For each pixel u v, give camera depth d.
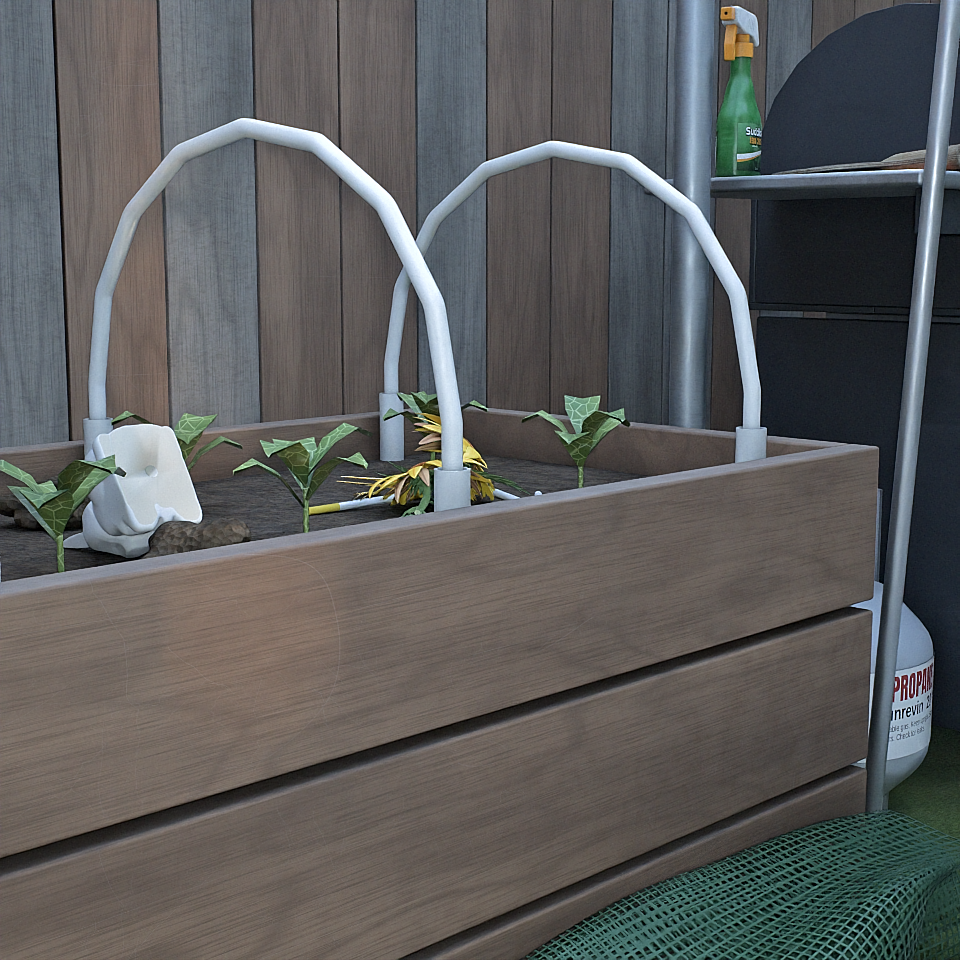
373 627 1.230
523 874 1.391
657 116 2.610
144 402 1.956
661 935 1.471
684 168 1.950
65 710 1.040
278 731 1.173
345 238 2.160
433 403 1.857
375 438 2.094
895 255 2.187
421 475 1.619
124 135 1.896
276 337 2.093
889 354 2.219
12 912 1.028
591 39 2.474
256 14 2.015
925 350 1.762
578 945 1.428
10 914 1.027
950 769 2.343
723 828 1.618
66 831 1.050
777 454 1.806
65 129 1.839
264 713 1.161
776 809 1.678
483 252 2.353
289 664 1.173
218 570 1.117
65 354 1.871
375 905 1.264
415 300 2.265
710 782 1.583
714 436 1.868
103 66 1.866
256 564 1.141
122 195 1.903
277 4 2.037
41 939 1.045
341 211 2.152
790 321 2.331
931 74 2.119
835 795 1.761
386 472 1.970
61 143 1.838
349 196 2.157
